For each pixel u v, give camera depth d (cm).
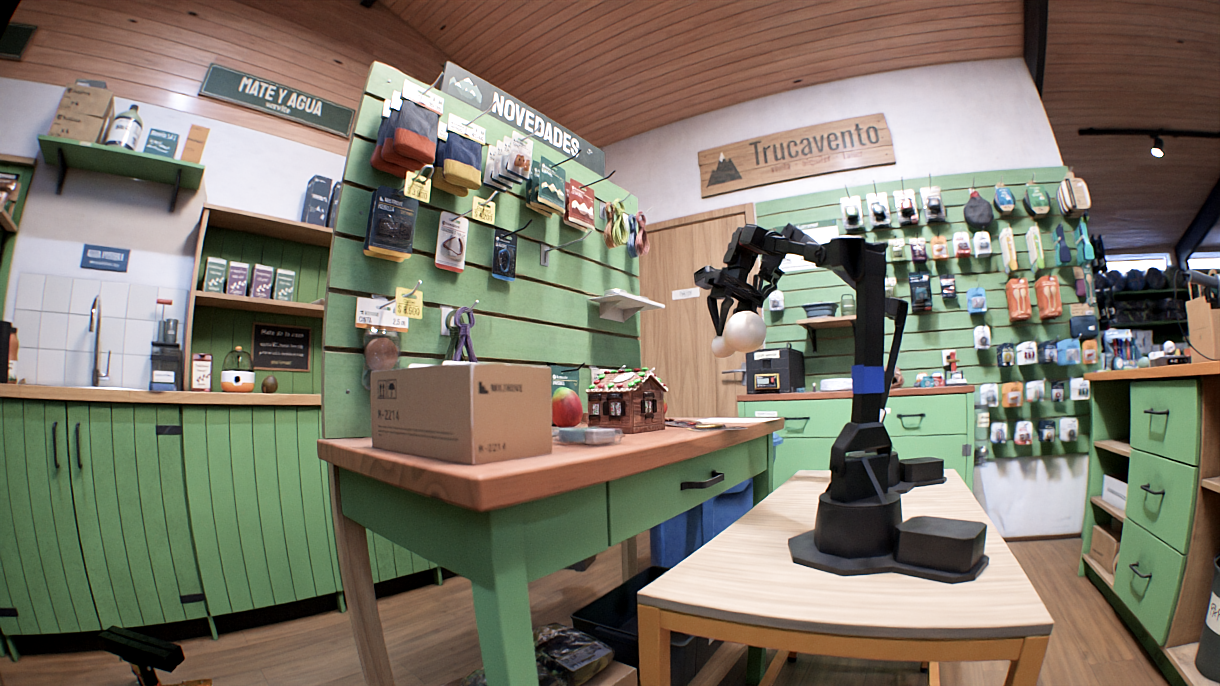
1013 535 185.4
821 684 108.1
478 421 45.2
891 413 184.0
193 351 135.5
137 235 108.8
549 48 252.5
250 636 104.8
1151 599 64.2
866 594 44.2
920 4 174.7
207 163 134.9
